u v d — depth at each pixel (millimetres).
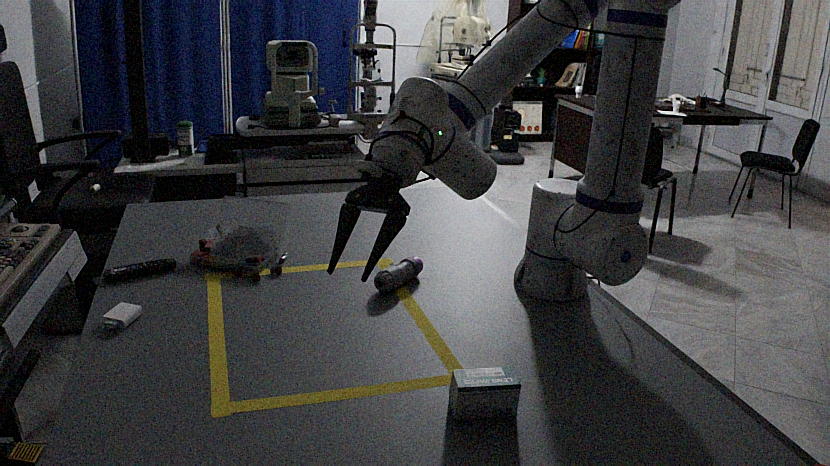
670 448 1039
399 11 6109
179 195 3154
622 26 1220
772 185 5673
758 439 1057
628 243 1353
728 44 6327
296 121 3193
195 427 1039
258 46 4353
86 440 975
